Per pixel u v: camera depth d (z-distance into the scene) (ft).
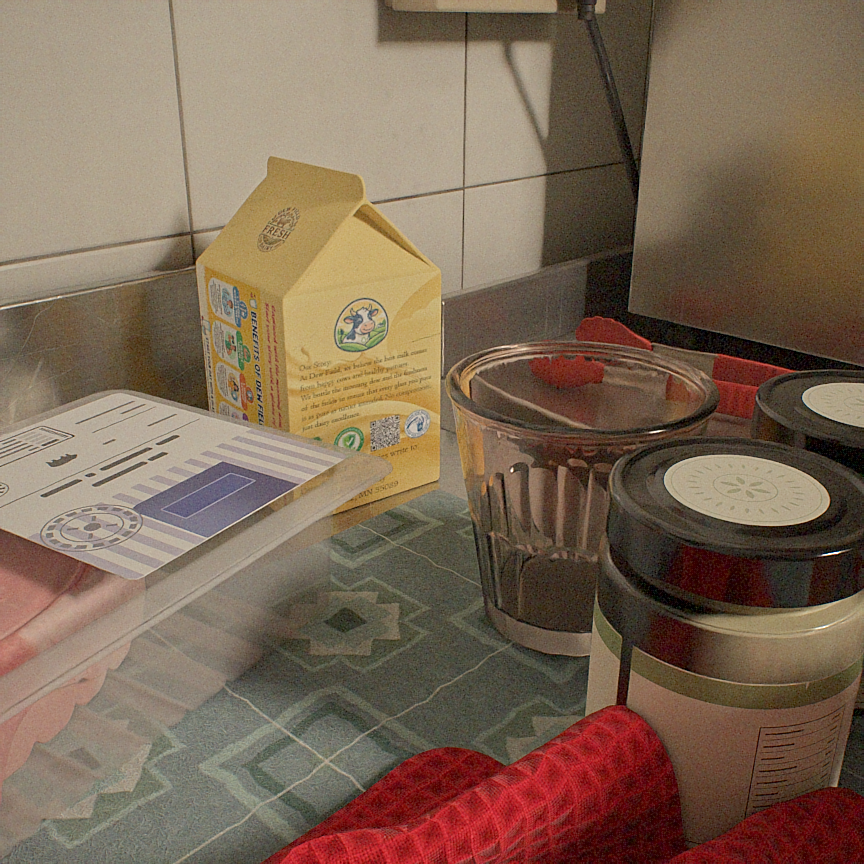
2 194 1.383
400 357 1.410
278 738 0.967
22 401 1.444
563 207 2.342
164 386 1.616
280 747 0.955
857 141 1.748
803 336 1.921
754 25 1.816
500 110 2.086
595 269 2.267
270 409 1.363
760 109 1.853
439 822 0.675
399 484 1.489
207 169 1.610
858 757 0.952
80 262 1.495
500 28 2.016
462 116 2.007
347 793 0.898
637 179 2.175
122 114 1.478
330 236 1.277
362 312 1.343
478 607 1.187
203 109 1.575
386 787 0.888
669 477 0.823
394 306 1.374
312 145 1.752
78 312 1.469
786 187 1.860
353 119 1.803
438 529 1.371
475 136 2.052
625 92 2.395
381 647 1.112
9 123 1.363
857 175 1.764
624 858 0.791
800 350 1.935
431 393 1.470
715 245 1.996
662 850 0.801
